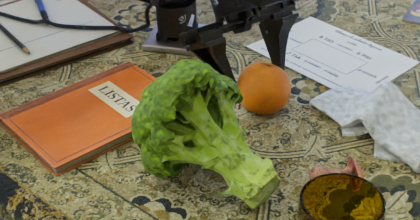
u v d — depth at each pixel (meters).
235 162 0.682
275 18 0.864
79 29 1.044
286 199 0.730
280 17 0.867
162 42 1.016
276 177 0.689
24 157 0.798
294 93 0.909
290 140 0.820
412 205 0.717
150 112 0.686
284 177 0.761
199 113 0.697
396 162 0.780
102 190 0.747
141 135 0.693
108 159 0.794
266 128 0.842
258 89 0.825
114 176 0.768
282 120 0.856
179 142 0.699
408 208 0.714
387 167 0.772
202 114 0.699
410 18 1.079
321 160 0.785
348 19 1.094
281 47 0.867
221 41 0.809
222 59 0.827
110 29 1.039
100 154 0.800
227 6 0.827
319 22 1.082
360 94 0.877
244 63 0.980
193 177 0.764
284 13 0.870
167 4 0.995
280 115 0.865
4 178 0.761
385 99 0.825
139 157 0.797
